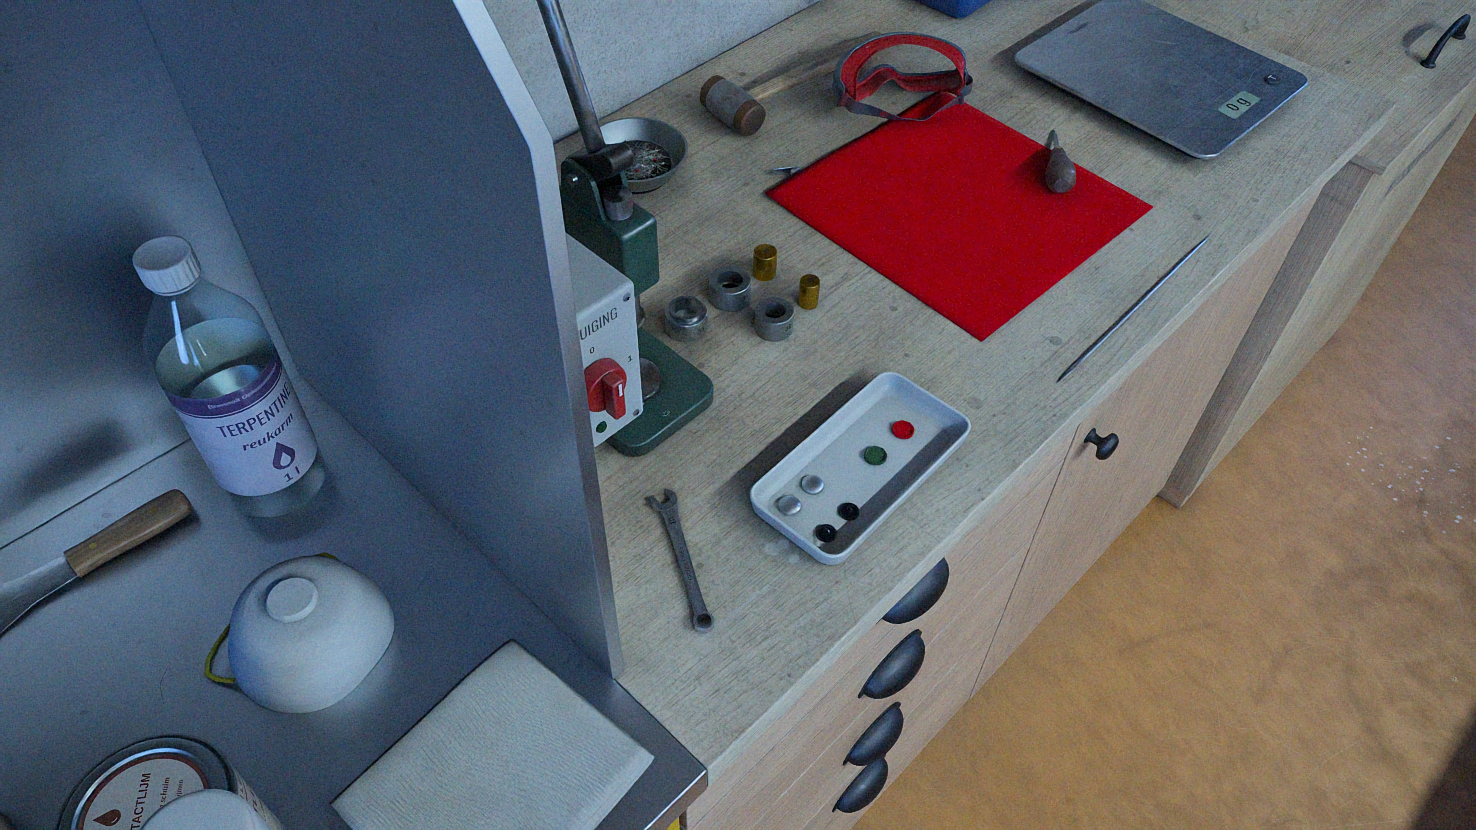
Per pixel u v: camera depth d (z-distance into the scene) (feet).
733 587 2.873
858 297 3.591
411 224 1.961
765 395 3.306
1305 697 5.928
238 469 2.792
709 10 4.320
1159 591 6.335
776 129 4.175
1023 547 4.371
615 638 2.569
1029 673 5.980
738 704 2.662
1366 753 5.732
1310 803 5.554
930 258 3.710
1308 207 4.806
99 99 2.444
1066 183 3.863
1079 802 5.527
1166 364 4.430
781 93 4.330
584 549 2.283
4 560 2.874
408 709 2.634
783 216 3.846
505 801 2.479
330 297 2.600
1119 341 3.489
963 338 3.481
